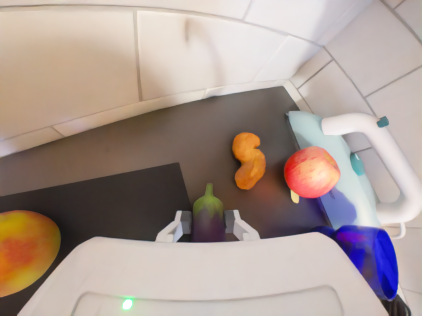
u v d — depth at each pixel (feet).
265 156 0.771
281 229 0.649
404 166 0.487
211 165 0.637
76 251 0.255
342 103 0.838
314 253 0.266
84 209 0.406
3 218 0.226
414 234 0.667
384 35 0.544
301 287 0.206
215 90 0.746
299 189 0.621
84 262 0.239
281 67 0.828
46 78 0.265
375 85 0.657
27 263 0.216
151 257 0.270
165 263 0.259
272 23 0.451
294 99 1.122
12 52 0.191
